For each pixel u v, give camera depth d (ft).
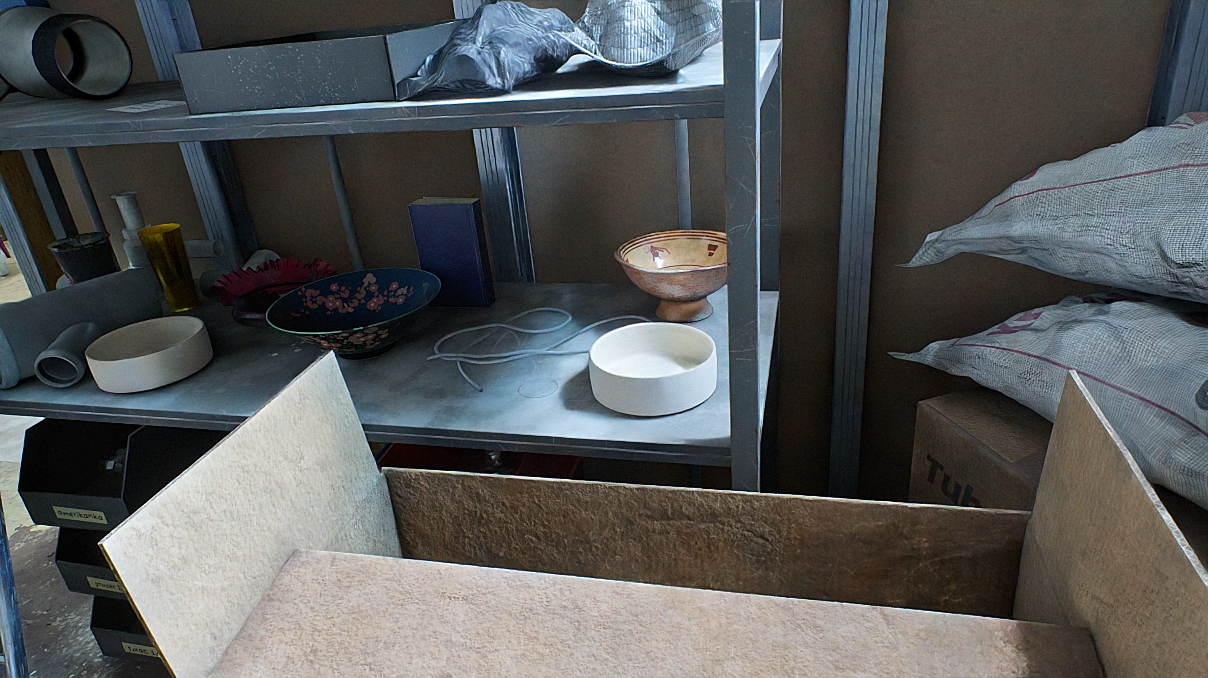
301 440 2.590
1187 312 2.843
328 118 2.620
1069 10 3.546
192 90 2.776
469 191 4.689
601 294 4.242
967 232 3.216
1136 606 1.717
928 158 3.965
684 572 2.872
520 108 2.438
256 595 2.340
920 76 3.814
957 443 3.241
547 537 2.957
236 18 4.586
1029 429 3.180
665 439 2.865
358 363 3.703
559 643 2.087
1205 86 3.335
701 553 2.822
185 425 3.434
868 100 3.692
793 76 3.959
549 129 4.399
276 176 4.984
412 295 3.979
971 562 2.575
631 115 2.358
